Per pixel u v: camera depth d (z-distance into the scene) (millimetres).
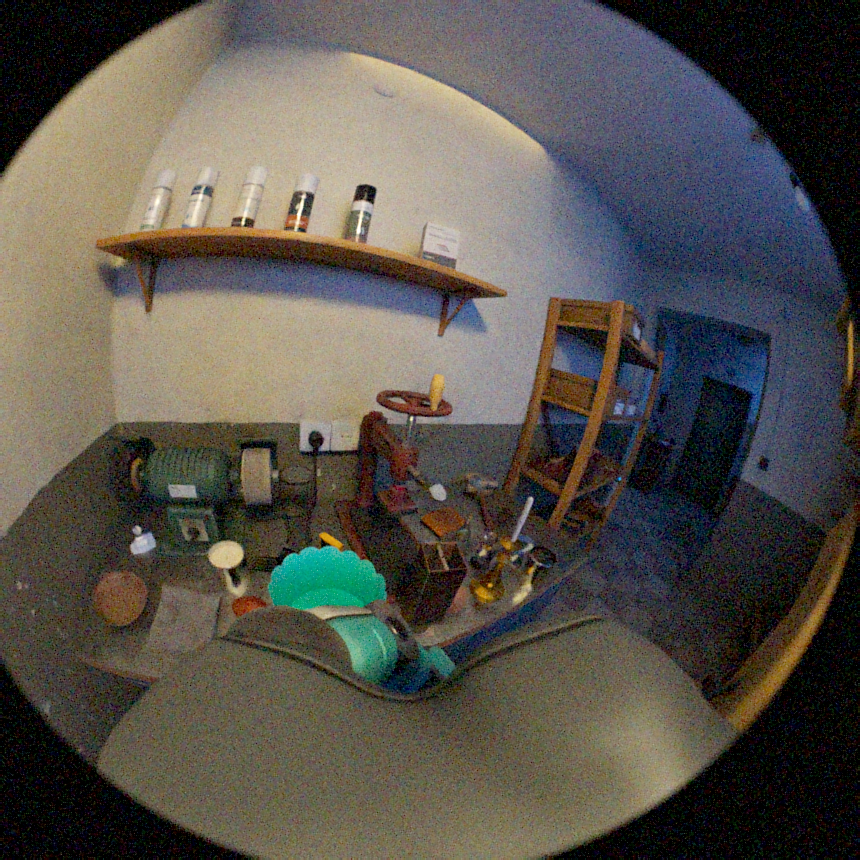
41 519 138
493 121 547
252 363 598
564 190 781
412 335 752
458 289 678
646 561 1462
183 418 556
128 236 243
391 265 543
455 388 877
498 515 769
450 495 927
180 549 431
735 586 547
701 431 2510
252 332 572
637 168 495
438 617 372
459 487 992
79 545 230
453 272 555
